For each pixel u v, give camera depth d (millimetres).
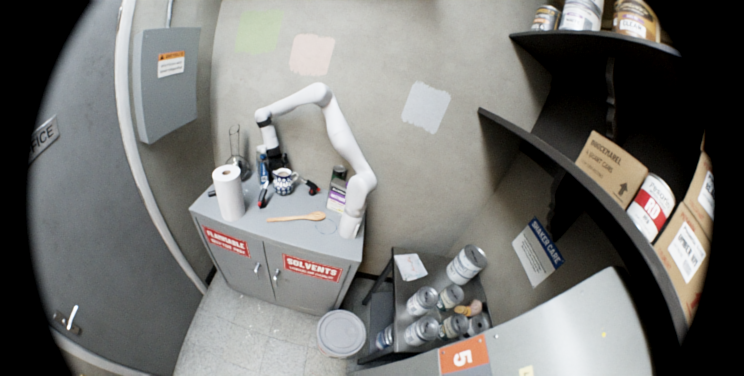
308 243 831
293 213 939
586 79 378
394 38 661
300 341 1157
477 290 998
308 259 859
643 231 114
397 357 1047
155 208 582
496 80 719
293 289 1078
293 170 1099
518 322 252
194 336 826
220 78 735
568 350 144
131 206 425
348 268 875
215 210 776
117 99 216
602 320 128
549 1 336
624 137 265
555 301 221
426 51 687
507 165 1000
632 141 233
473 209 1219
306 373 980
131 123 328
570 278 471
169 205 699
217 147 998
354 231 899
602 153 268
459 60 692
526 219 811
